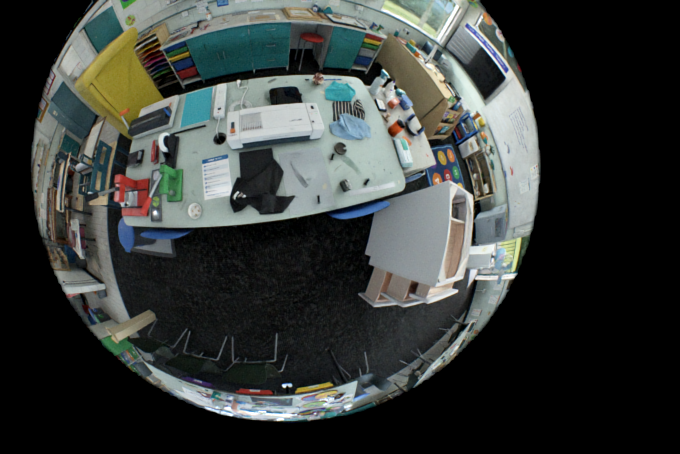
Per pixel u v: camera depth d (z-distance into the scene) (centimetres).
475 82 98.9
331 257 121.3
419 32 135.2
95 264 75.2
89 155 49.2
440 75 131.6
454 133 176.6
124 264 94.4
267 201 65.9
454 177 154.2
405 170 80.0
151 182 66.9
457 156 169.7
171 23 106.2
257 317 98.0
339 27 127.4
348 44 151.4
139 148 74.2
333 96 90.5
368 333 87.3
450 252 54.2
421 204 76.2
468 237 46.3
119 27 77.8
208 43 125.5
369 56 170.7
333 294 108.7
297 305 104.6
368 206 71.7
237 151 76.3
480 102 105.6
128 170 68.8
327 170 75.3
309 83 94.6
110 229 105.5
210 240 120.8
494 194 86.0
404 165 77.8
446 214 51.9
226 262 115.4
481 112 110.1
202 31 108.6
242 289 107.7
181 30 117.0
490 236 71.8
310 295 108.5
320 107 88.0
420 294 45.0
